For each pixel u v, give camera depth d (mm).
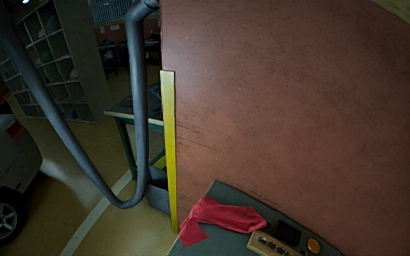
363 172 309
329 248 611
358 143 260
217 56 261
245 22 154
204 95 386
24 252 1381
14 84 1416
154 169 1235
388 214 331
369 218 400
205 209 621
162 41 256
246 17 142
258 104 341
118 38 2804
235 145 505
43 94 394
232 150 530
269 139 421
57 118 529
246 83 302
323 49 133
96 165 1746
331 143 314
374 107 162
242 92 331
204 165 663
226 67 282
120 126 1051
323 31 99
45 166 1774
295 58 185
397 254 393
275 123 366
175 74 350
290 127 351
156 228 1493
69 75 1344
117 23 2253
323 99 233
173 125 537
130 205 1323
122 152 1816
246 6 118
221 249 592
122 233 1470
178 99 431
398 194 262
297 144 382
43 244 1415
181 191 916
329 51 129
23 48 187
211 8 143
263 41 182
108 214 1529
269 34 161
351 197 398
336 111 236
